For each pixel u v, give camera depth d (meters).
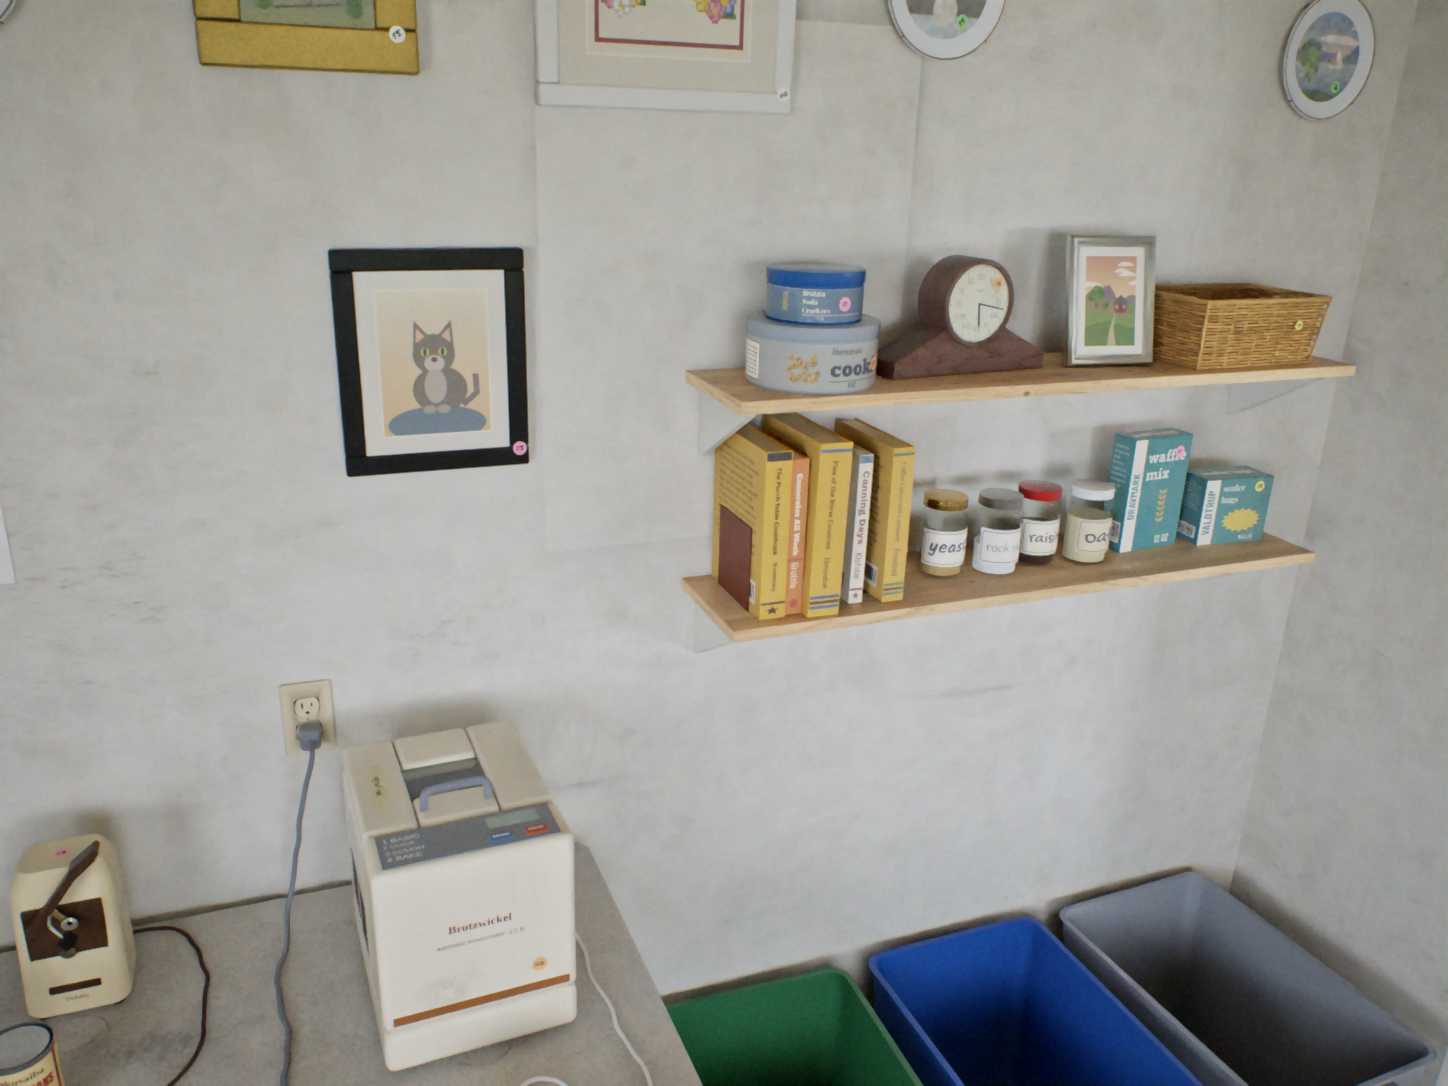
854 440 1.751
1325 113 1.949
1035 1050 2.280
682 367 1.688
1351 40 1.924
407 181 1.468
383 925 1.304
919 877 2.204
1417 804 2.113
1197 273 1.980
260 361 1.473
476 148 1.486
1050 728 2.204
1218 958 2.396
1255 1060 2.318
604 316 1.620
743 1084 2.120
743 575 1.678
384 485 1.583
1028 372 1.745
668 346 1.670
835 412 1.807
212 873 1.674
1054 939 2.225
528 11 1.456
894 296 1.779
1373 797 2.199
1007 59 1.719
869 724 2.036
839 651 1.960
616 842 1.919
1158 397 2.037
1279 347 1.848
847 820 2.090
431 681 1.703
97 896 1.435
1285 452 2.195
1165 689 2.285
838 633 1.947
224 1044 1.428
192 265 1.409
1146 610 2.196
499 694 1.751
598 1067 1.410
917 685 2.048
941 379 1.676
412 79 1.432
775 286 1.562
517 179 1.517
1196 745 2.374
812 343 1.532
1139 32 1.786
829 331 1.526
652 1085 1.381
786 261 1.694
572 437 1.661
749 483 1.630
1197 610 2.246
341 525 1.579
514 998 1.412
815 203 1.681
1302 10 1.884
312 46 1.354
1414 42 1.976
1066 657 2.159
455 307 1.523
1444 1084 2.102
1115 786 2.324
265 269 1.441
